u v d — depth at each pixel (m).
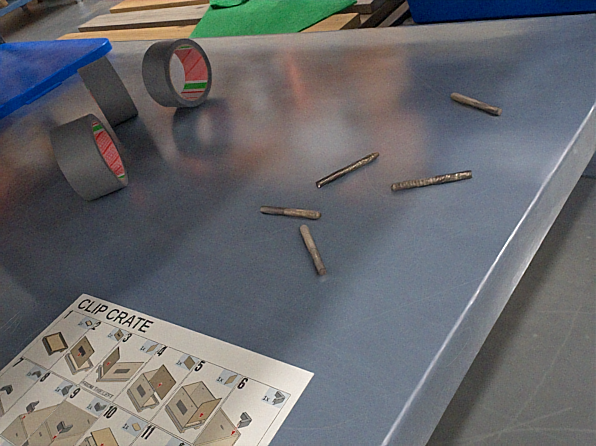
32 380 0.515
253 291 0.513
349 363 0.416
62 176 0.857
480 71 0.695
